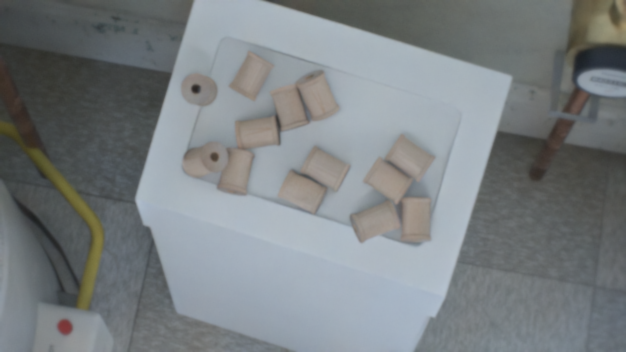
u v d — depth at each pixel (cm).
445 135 135.3
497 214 191.8
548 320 187.2
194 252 151.3
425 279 134.9
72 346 150.9
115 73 197.7
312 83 132.4
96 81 197.3
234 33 136.4
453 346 185.9
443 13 167.5
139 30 185.3
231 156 134.4
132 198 191.9
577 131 190.5
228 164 134.3
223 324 183.5
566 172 193.9
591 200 192.7
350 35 135.3
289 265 142.5
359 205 136.1
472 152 134.4
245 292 161.6
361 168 136.1
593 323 187.1
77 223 190.6
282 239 136.2
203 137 137.5
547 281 188.9
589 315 187.5
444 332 186.5
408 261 135.1
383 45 135.1
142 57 194.4
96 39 191.3
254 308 168.1
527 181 193.4
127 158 193.7
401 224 135.8
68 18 185.8
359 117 136.1
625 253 190.3
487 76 134.1
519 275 189.1
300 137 136.6
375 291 141.2
